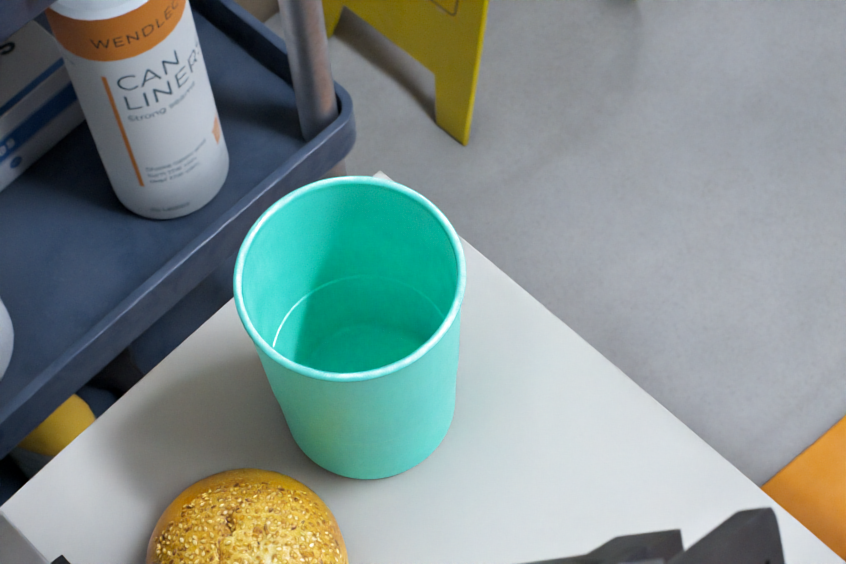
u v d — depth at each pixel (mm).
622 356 1583
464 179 1674
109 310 1062
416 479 562
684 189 1665
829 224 1646
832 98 1716
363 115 1711
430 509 557
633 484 560
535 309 590
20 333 1056
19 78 1062
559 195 1664
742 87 1722
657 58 1740
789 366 1576
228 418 573
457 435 569
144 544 553
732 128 1699
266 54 1145
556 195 1664
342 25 1765
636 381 1571
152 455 567
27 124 1077
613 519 555
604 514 555
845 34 1754
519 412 572
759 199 1660
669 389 1567
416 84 1728
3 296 1068
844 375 1571
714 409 1557
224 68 1147
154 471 564
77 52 912
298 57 1018
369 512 557
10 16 741
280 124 1124
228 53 1153
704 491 559
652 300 1609
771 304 1606
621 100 1715
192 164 1043
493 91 1722
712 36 1753
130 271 1075
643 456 565
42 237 1088
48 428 1240
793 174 1673
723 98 1716
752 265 1625
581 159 1683
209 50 1155
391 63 1741
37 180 1108
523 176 1674
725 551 252
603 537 552
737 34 1754
